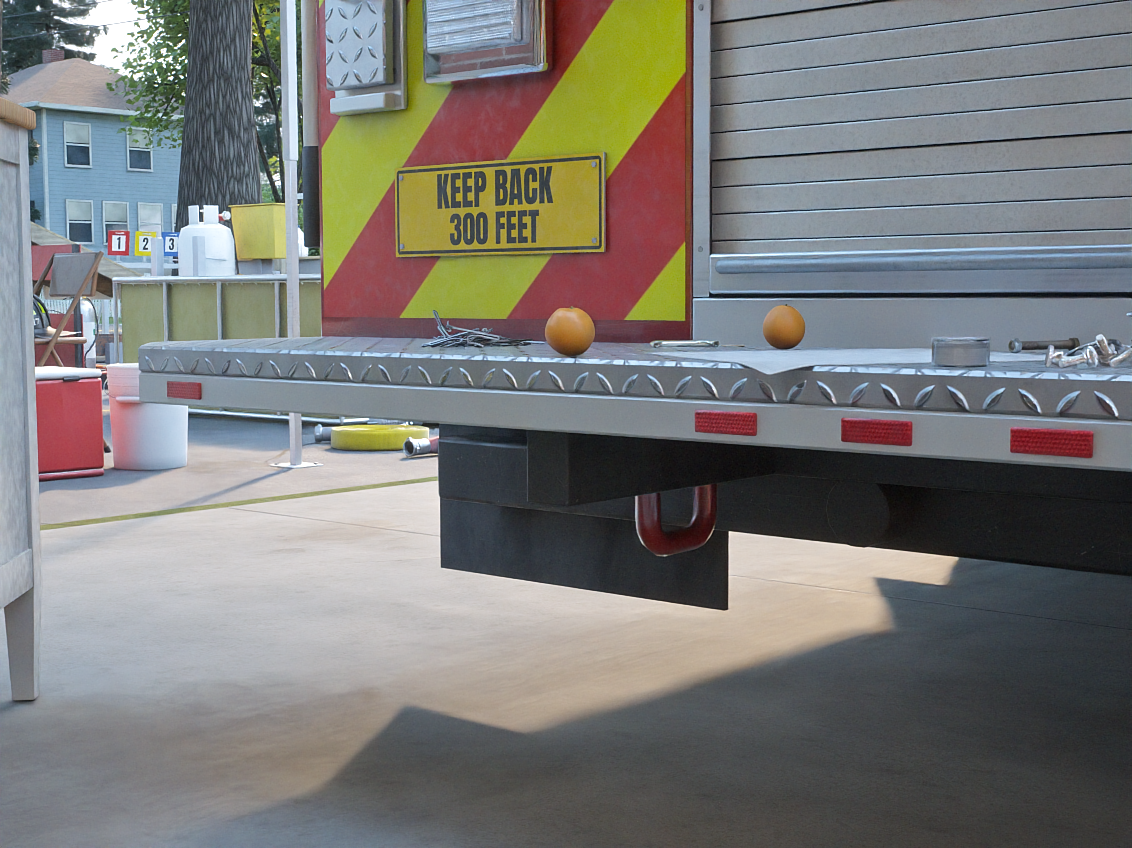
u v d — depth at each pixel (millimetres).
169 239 17587
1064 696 2509
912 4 1862
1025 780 2081
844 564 3727
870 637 2942
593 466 1754
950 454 1373
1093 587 3425
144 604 3287
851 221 1939
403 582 3522
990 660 2755
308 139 2583
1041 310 1765
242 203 18313
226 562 3795
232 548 4003
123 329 8680
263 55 37328
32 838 1878
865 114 1911
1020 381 1327
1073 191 1758
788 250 2000
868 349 1825
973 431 1357
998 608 3204
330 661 2771
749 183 2031
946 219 1858
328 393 1890
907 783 2071
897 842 1850
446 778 2101
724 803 1993
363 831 1896
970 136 1826
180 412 5871
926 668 2699
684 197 2068
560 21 2184
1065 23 1745
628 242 2132
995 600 3287
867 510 1969
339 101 2432
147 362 2121
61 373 5495
